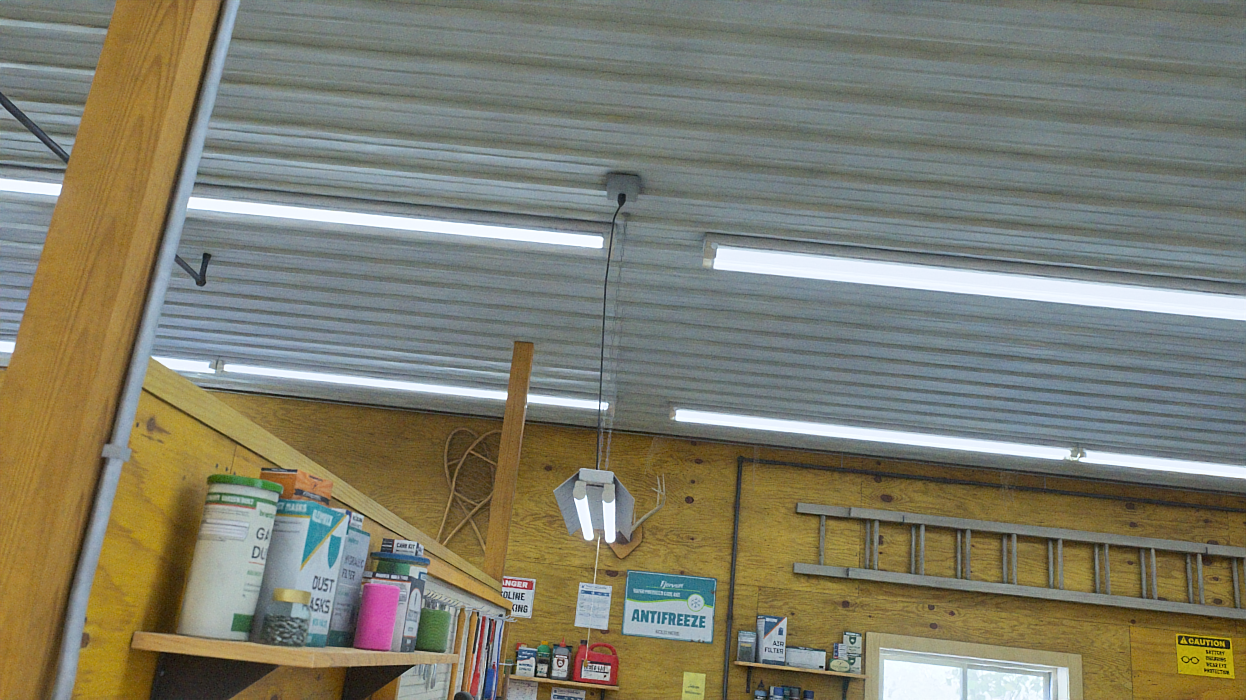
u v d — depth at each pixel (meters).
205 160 3.548
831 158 3.072
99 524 1.081
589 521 3.774
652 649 6.585
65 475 1.042
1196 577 6.730
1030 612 6.660
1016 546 6.789
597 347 5.152
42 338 1.087
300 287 4.754
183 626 1.238
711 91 2.750
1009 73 2.561
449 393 6.101
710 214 3.540
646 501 6.876
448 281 4.484
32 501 1.034
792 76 2.671
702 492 6.895
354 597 1.686
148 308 1.154
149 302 1.156
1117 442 5.930
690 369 5.356
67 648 1.042
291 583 1.342
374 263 4.308
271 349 5.862
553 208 3.625
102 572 1.126
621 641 6.600
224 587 1.247
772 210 3.458
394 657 1.635
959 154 2.939
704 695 6.501
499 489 4.954
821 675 6.539
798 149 3.035
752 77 2.698
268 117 3.196
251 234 4.182
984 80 2.595
